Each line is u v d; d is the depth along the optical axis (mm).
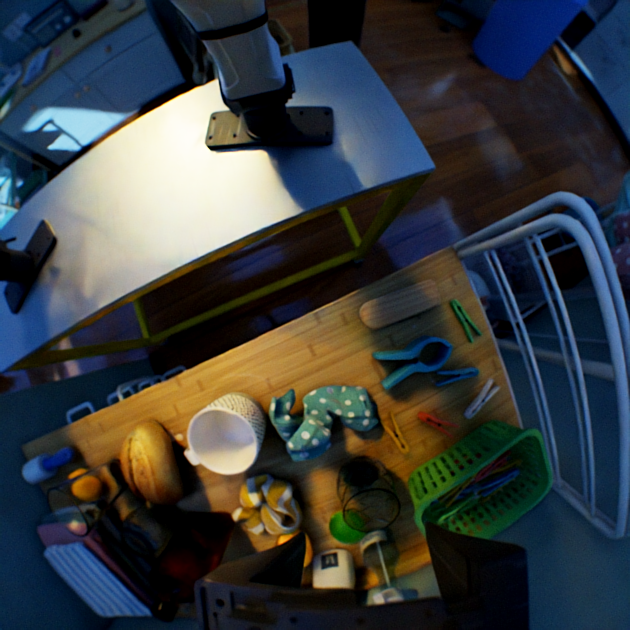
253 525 355
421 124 1272
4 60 561
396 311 363
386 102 380
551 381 637
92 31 646
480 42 1220
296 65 383
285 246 1226
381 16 1324
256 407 354
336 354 391
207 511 373
